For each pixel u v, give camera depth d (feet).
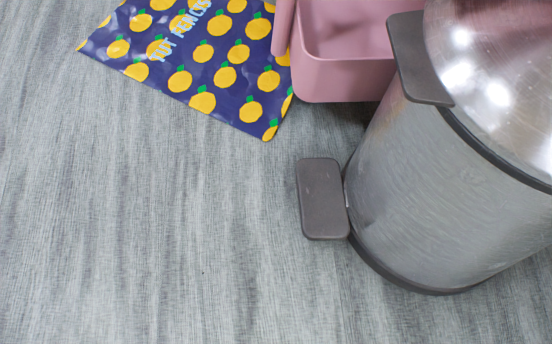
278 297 1.518
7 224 1.625
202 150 1.789
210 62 2.004
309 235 1.475
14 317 1.468
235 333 1.461
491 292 1.534
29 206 1.661
